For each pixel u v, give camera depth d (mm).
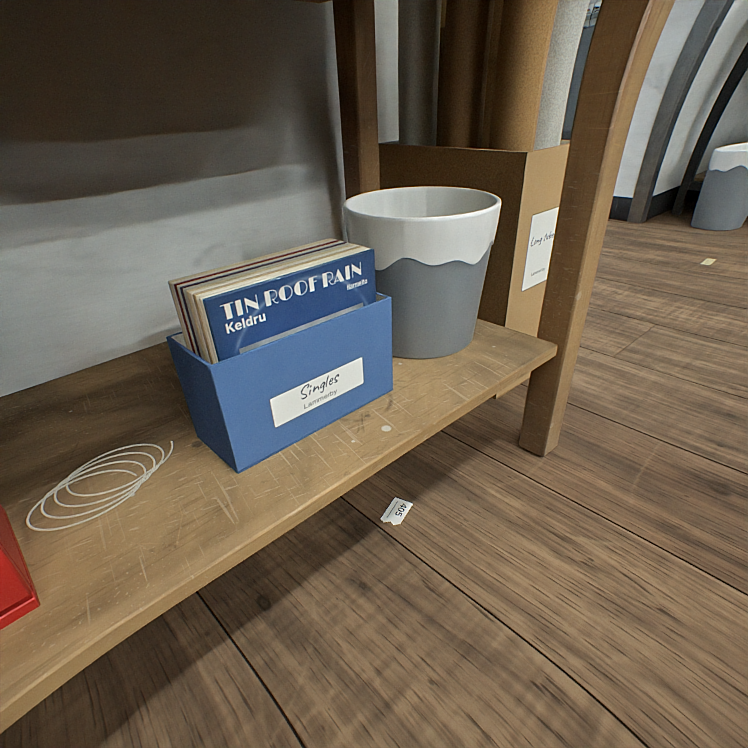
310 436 513
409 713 473
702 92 1856
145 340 782
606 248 1709
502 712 473
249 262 464
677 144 1920
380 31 852
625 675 500
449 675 501
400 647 527
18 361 673
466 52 711
